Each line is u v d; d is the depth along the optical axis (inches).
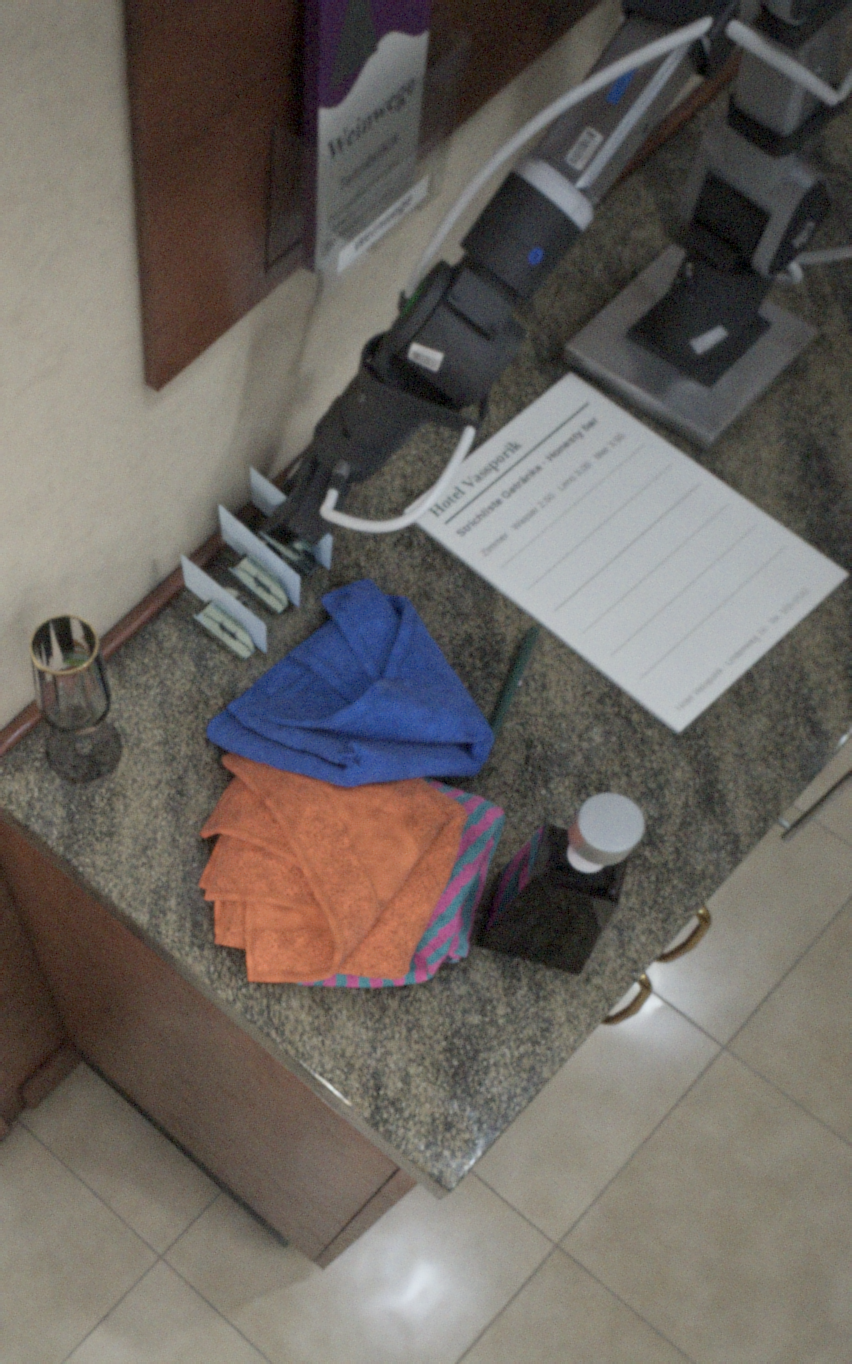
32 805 37.52
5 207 23.97
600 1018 34.50
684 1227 66.88
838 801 74.22
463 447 31.28
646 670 37.68
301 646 38.05
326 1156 41.17
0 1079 63.27
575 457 40.28
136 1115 70.45
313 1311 66.53
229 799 36.15
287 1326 66.36
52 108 23.19
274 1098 40.35
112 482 33.42
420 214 36.16
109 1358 66.33
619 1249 66.70
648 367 40.61
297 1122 40.51
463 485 40.17
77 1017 59.36
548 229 28.26
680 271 38.58
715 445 40.33
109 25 22.88
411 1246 67.33
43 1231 68.66
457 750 35.95
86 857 36.88
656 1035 70.30
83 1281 67.68
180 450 34.95
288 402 37.82
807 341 40.62
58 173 24.41
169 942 35.88
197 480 36.84
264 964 34.87
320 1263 61.80
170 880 36.50
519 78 35.19
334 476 34.04
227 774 37.50
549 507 39.73
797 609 38.06
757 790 36.40
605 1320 65.59
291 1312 66.58
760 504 39.52
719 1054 69.76
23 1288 67.73
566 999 34.71
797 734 36.90
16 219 24.39
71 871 37.37
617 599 38.52
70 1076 71.38
